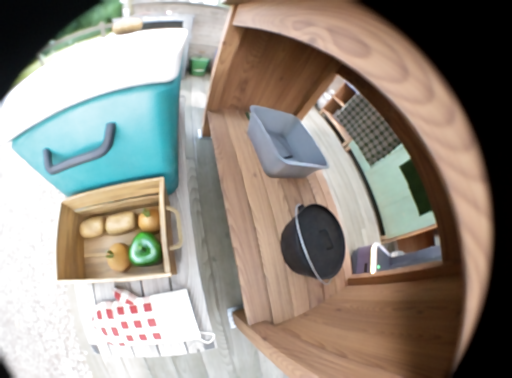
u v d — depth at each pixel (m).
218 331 0.614
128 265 0.300
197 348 0.325
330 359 0.167
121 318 0.271
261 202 0.582
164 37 0.081
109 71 0.063
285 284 0.522
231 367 0.570
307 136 0.618
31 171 0.419
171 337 0.296
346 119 0.524
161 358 0.502
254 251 0.523
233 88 0.571
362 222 1.142
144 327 0.283
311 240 0.457
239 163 0.607
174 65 0.094
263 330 0.390
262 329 0.398
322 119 1.597
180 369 0.507
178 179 0.410
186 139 0.836
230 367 0.568
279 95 0.628
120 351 0.257
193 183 0.770
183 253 0.385
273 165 0.542
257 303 0.479
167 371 0.485
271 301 0.492
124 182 0.286
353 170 1.382
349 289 0.554
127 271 0.326
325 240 0.473
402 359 0.076
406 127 0.204
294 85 0.543
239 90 0.588
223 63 0.388
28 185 0.400
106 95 0.095
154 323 0.292
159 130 0.193
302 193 0.661
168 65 0.090
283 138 0.744
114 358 0.421
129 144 0.193
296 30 0.070
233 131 0.658
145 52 0.063
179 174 0.438
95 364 0.361
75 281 0.182
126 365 0.429
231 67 0.436
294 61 0.381
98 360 0.379
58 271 0.174
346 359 0.145
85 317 0.250
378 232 1.240
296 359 0.209
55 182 0.166
